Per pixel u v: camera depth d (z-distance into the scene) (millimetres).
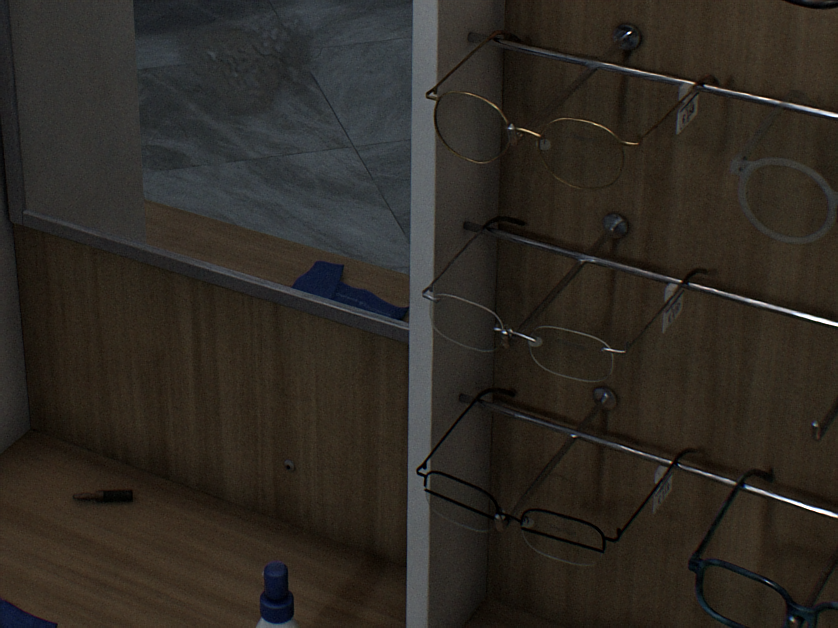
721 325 1356
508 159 1399
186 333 1640
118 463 1745
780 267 1314
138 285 1649
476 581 1544
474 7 1308
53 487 1718
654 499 1328
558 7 1329
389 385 1541
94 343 1706
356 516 1615
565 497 1489
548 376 1453
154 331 1660
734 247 1327
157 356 1669
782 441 1365
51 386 1758
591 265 1395
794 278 1311
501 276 1442
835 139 1257
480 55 1333
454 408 1429
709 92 1227
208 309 1616
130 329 1675
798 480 1370
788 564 1402
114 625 1561
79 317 1703
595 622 1520
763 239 1313
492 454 1511
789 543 1395
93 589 1599
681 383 1392
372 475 1588
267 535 1650
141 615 1570
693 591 1457
